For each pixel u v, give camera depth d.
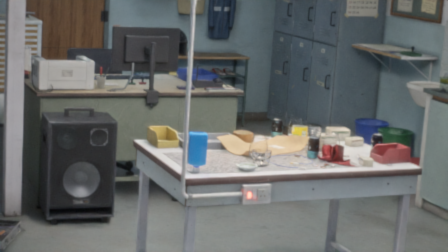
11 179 5.705
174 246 5.410
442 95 6.258
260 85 9.324
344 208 6.435
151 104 6.083
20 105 5.631
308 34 8.185
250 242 5.575
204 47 8.998
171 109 6.168
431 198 6.414
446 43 7.116
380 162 4.468
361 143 4.833
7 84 5.575
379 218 6.253
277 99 8.772
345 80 7.865
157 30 6.169
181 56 8.585
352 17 7.763
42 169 5.748
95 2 8.480
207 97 6.253
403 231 4.516
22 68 5.589
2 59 7.084
